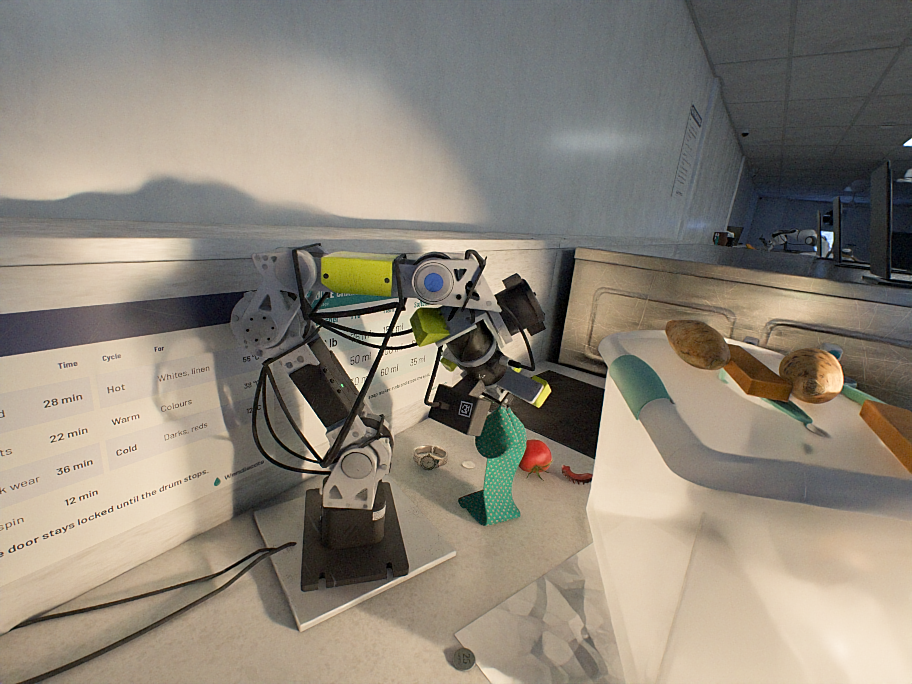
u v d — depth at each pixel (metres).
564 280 1.425
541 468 0.770
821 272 1.190
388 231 0.925
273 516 0.610
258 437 0.617
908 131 4.735
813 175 8.350
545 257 1.261
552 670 0.447
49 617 0.447
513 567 0.574
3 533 0.413
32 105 0.513
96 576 0.489
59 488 0.441
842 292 0.973
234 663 0.425
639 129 2.383
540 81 1.426
